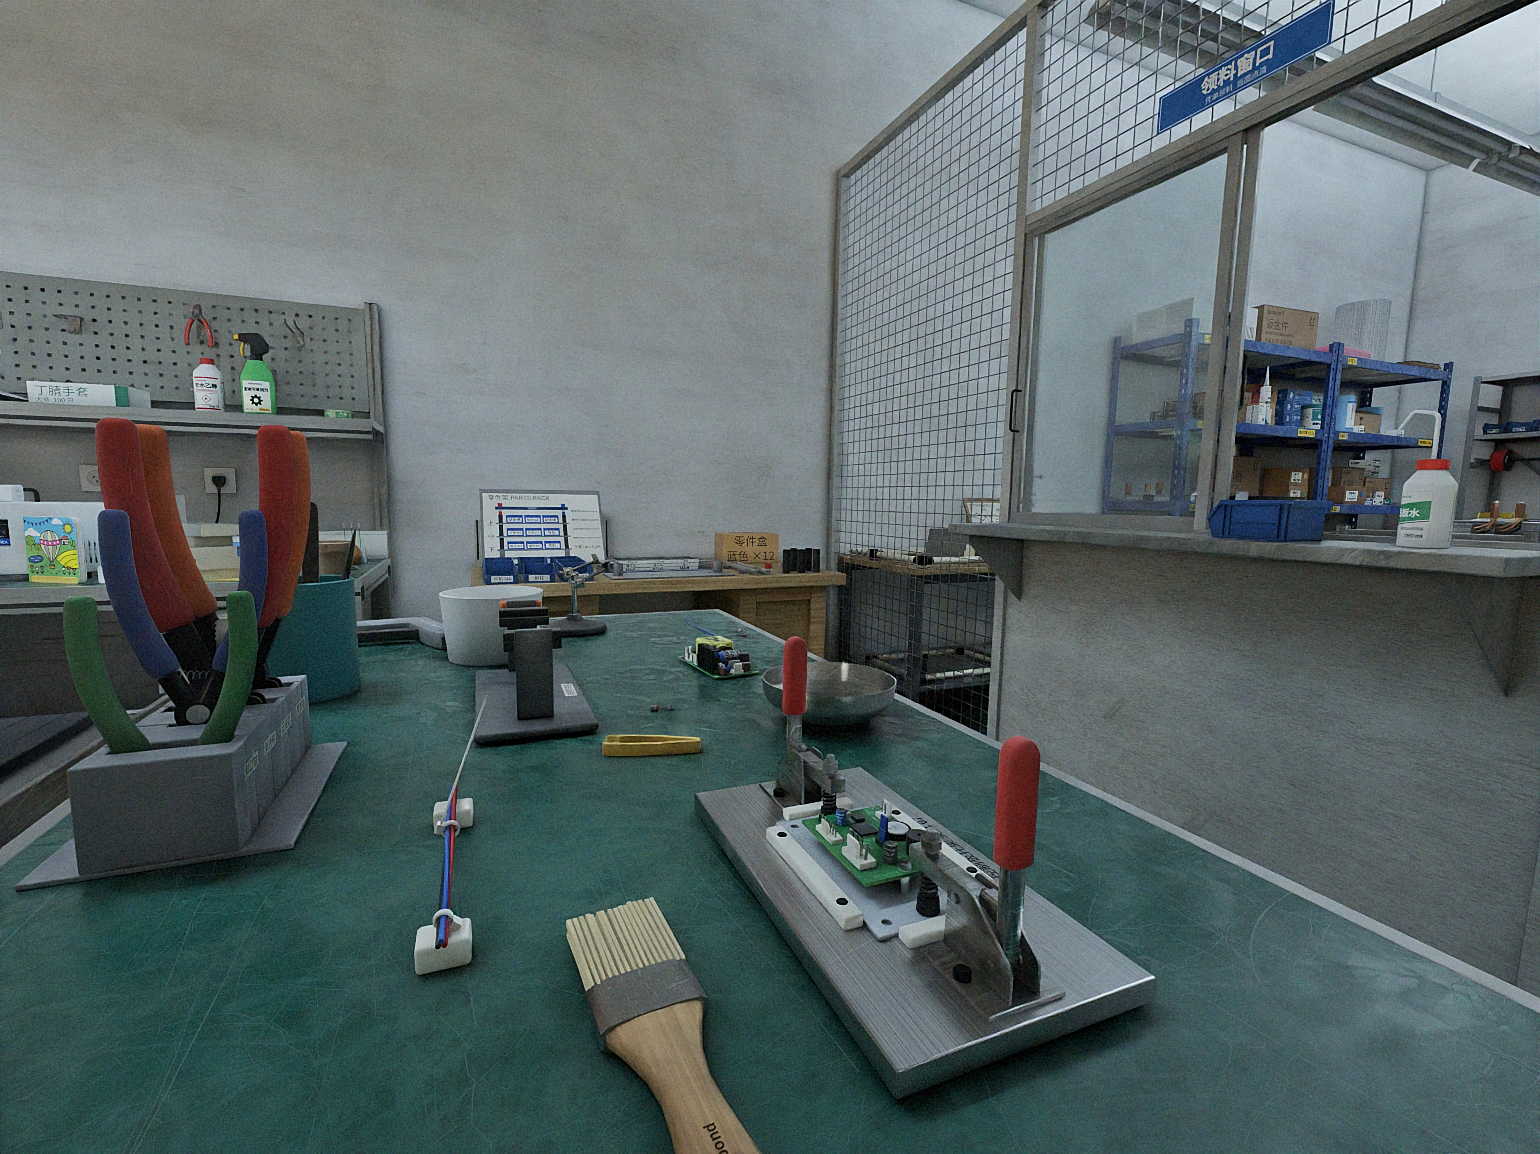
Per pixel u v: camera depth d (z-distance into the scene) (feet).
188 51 6.995
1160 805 5.498
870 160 10.060
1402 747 4.033
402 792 1.372
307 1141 0.631
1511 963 3.632
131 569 1.182
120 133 6.868
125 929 0.932
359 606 6.122
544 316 8.590
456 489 8.432
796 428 10.101
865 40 9.812
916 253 10.538
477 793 1.373
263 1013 0.786
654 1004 0.760
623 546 9.313
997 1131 0.651
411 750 1.598
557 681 2.102
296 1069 0.710
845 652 10.567
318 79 7.433
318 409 7.672
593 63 8.470
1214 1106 0.682
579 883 1.059
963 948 0.816
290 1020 0.776
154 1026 0.764
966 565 9.255
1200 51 8.107
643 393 9.177
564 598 7.039
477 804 1.324
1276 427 12.011
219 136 7.168
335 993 0.819
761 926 0.959
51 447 6.942
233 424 6.673
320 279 7.649
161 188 7.037
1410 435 15.762
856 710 1.693
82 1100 0.670
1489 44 11.116
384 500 7.995
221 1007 0.794
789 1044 0.752
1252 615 4.794
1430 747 3.914
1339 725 4.327
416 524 8.306
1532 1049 0.759
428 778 1.442
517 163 8.274
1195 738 5.209
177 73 6.982
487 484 8.562
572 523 8.460
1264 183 13.338
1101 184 5.785
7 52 6.494
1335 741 4.351
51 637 7.114
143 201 6.995
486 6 7.960
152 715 1.275
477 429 8.445
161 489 1.356
